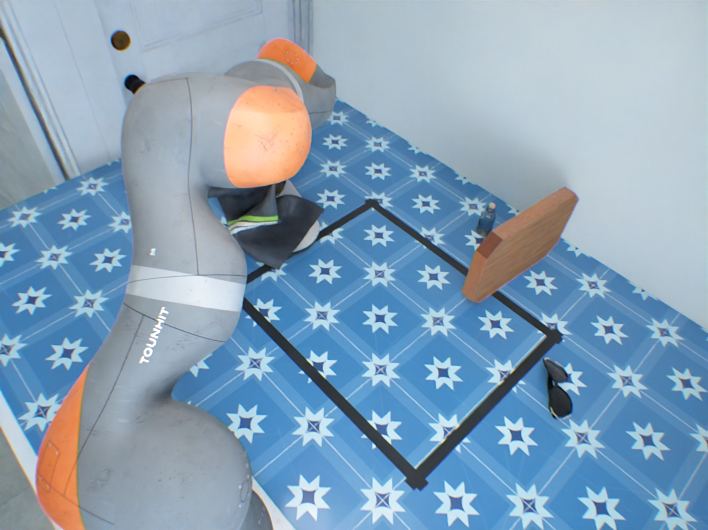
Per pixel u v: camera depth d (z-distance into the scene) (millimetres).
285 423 1050
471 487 983
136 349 563
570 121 1245
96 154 1618
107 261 1309
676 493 990
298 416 1061
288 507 945
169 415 585
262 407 1071
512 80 1305
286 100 625
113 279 1272
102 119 1565
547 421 1078
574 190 1332
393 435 1044
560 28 1149
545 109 1278
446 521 941
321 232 1409
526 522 945
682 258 1208
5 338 1148
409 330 1213
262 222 1305
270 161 607
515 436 1054
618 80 1114
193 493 545
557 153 1315
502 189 1508
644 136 1133
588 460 1027
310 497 958
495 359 1172
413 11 1421
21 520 1652
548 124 1292
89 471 537
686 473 1017
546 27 1171
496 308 1267
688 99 1031
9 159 1910
